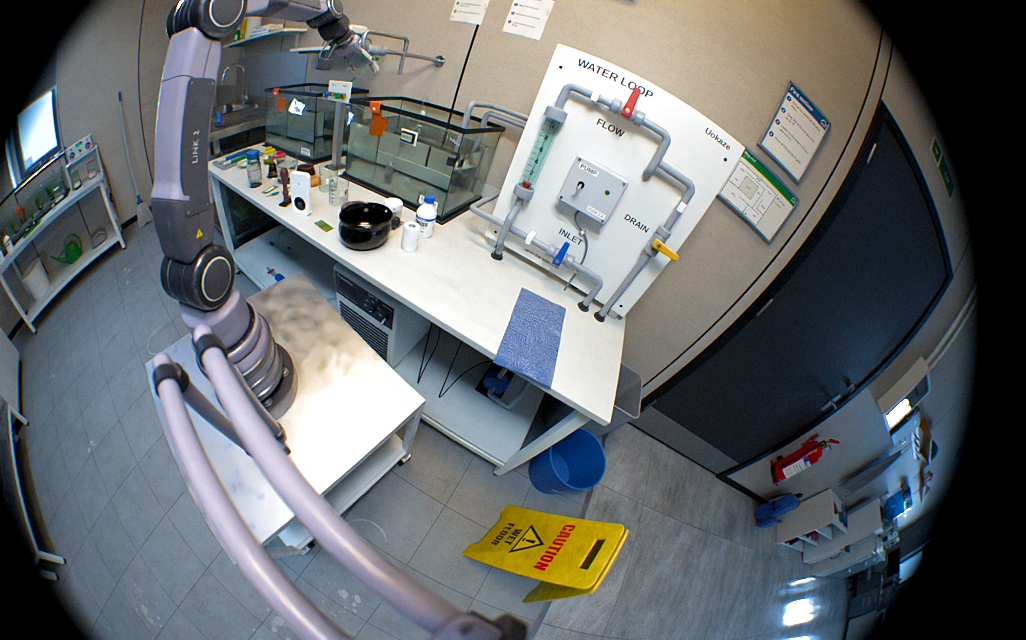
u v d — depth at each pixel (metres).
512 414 1.200
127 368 0.761
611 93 0.481
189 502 0.617
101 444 0.463
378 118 0.783
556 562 0.588
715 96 0.506
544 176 0.691
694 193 0.522
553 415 1.315
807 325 0.679
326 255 1.507
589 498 1.172
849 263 0.440
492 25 0.672
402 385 0.654
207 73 0.137
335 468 0.484
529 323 0.721
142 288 1.054
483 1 0.609
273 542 0.693
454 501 1.039
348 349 0.671
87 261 0.756
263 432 0.120
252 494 0.383
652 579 0.897
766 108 0.416
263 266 1.315
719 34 0.351
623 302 0.794
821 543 0.714
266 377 0.441
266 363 0.435
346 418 0.560
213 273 0.279
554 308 0.790
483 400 1.208
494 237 0.878
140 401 0.725
